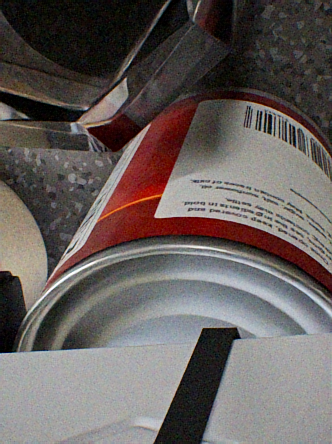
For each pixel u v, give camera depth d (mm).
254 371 84
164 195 149
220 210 140
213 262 131
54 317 142
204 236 131
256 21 214
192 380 80
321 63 216
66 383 86
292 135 196
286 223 144
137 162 180
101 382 85
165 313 138
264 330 135
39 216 255
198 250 126
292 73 219
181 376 85
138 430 74
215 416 75
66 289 139
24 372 90
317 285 128
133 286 136
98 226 150
